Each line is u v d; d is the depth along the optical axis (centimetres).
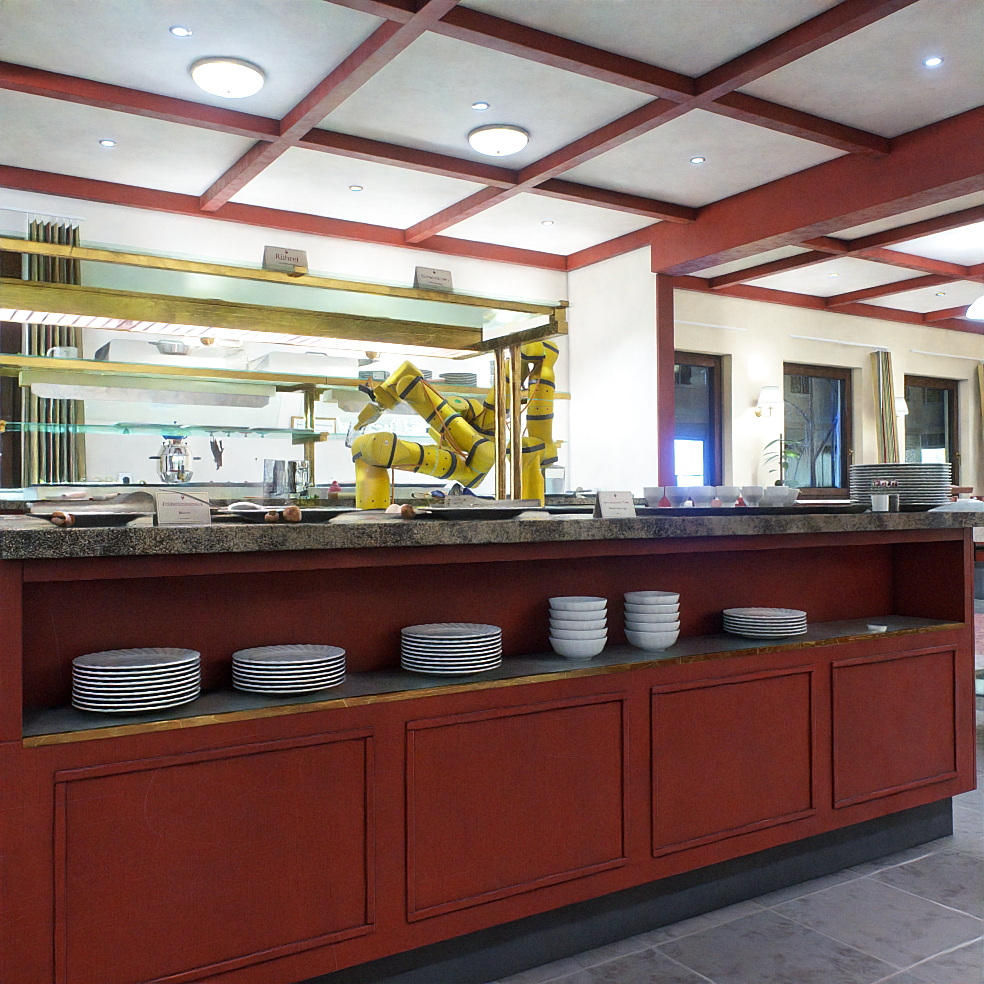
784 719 217.0
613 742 190.8
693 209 671.6
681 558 229.8
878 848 240.1
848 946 192.9
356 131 529.4
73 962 137.8
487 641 182.7
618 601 219.3
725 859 206.6
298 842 155.9
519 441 239.9
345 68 442.0
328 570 182.1
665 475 714.4
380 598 187.7
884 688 236.0
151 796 143.9
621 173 600.2
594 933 192.6
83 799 138.9
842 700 227.6
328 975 162.6
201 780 147.9
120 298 203.4
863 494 257.9
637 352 735.3
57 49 431.8
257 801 152.5
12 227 585.8
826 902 214.1
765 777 213.4
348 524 156.1
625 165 585.9
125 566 142.4
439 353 260.6
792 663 218.6
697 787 202.6
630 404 742.0
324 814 158.4
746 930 200.4
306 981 160.5
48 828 136.4
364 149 538.7
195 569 147.9
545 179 583.2
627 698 192.9
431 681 175.5
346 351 701.1
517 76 462.2
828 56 443.4
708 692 204.7
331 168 587.8
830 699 225.4
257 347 665.9
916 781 241.5
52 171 590.0
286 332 222.7
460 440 362.2
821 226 594.5
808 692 221.4
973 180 510.4
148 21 407.2
